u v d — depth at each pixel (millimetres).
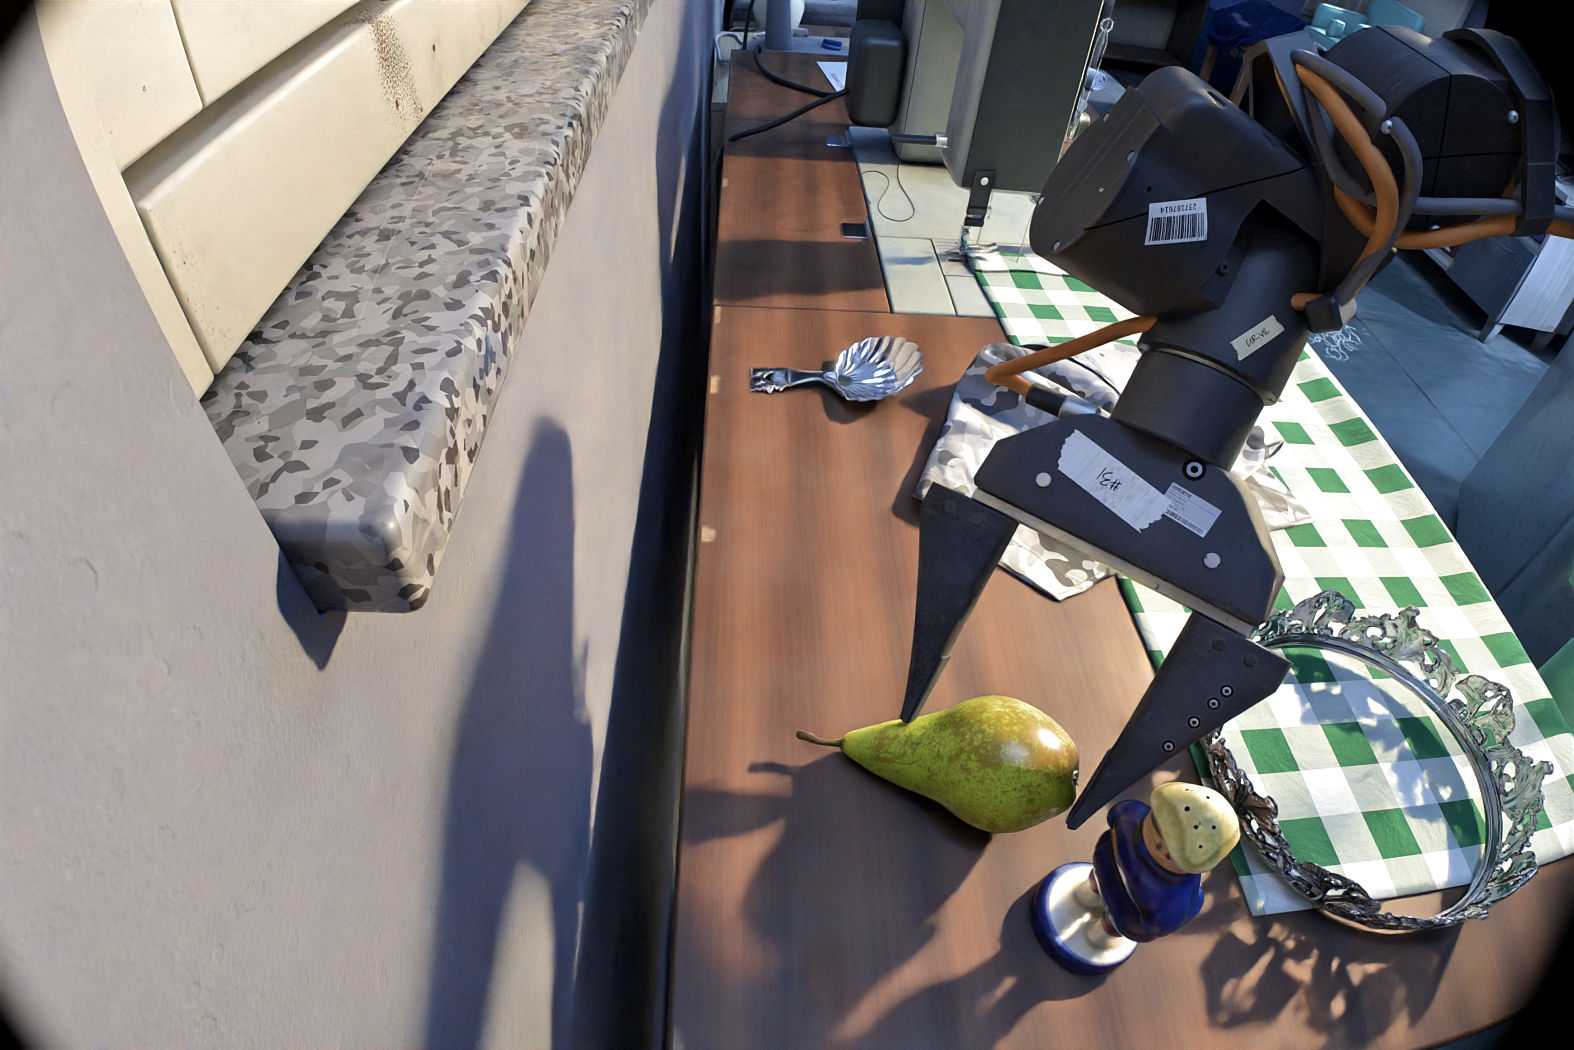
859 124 809
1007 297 644
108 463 67
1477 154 204
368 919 123
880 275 659
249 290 121
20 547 56
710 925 306
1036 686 389
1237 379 269
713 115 1227
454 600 165
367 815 124
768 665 390
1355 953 301
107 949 64
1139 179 235
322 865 108
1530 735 373
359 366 121
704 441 504
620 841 453
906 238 711
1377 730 377
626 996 490
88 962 61
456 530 165
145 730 72
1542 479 1227
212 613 83
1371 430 539
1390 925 295
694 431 1225
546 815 257
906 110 785
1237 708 270
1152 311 271
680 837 330
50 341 58
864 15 797
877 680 387
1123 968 299
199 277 108
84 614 64
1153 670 399
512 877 215
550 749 262
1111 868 274
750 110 917
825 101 816
